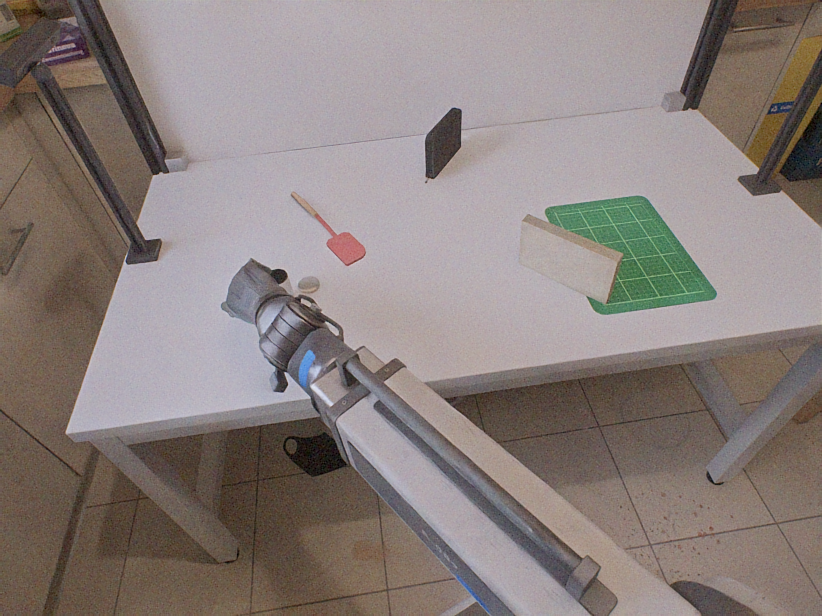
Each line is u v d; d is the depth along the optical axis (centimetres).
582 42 119.5
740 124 162.4
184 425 81.5
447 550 43.2
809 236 98.9
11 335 115.4
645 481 140.4
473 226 106.1
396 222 108.3
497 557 40.0
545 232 88.1
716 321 86.5
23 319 120.0
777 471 140.3
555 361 82.9
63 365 132.4
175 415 79.9
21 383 116.4
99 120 133.7
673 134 125.0
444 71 120.1
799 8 138.0
